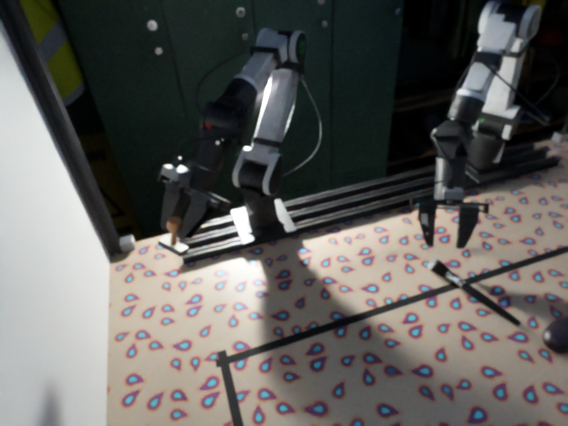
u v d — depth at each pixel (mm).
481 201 1040
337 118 1804
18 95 640
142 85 1471
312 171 1931
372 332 767
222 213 1911
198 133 730
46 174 678
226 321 807
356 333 767
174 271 921
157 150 1631
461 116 821
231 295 857
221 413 668
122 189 1927
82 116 1956
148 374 730
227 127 722
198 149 729
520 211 1002
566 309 778
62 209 715
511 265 871
